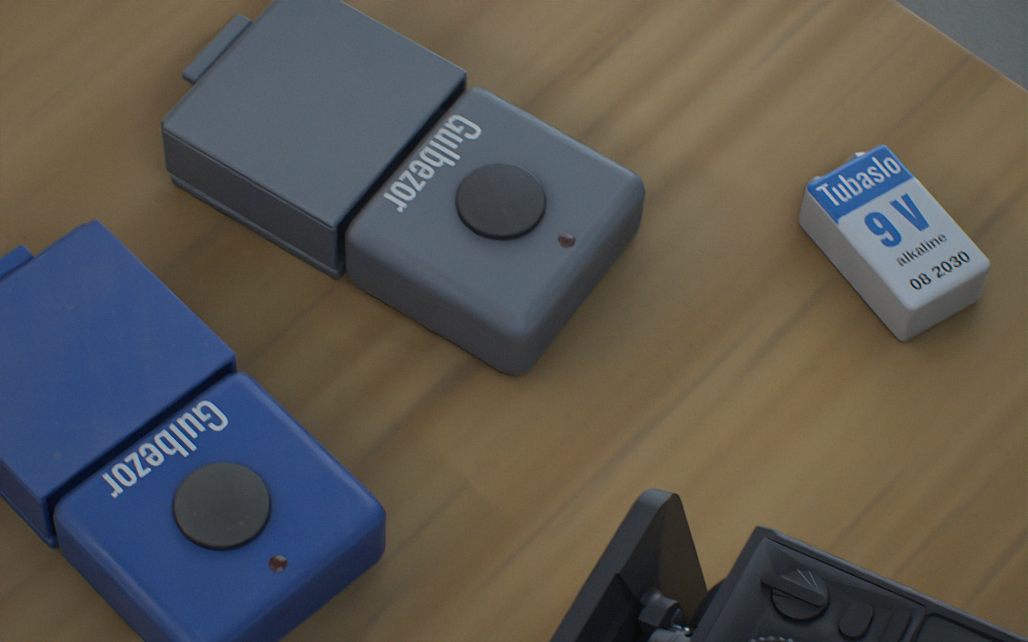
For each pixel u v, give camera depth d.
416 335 0.683
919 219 0.688
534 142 0.686
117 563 0.619
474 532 0.654
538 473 0.664
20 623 0.636
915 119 0.726
